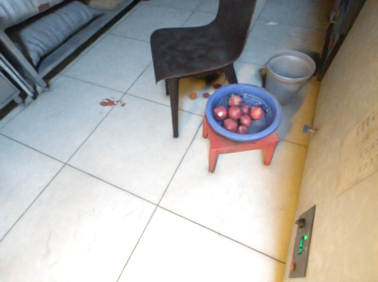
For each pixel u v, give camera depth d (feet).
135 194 3.429
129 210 3.292
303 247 2.122
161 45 3.267
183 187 3.432
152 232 3.088
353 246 1.357
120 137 4.088
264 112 3.086
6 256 3.059
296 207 3.127
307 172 2.928
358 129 1.848
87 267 2.902
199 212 3.194
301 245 2.185
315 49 5.104
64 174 3.732
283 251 2.829
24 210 3.421
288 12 6.120
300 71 4.035
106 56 5.603
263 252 2.841
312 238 2.018
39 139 4.214
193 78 4.864
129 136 4.085
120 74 5.145
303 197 2.721
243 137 2.607
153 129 4.134
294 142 3.736
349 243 1.411
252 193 3.292
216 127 2.723
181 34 3.395
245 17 2.613
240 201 3.238
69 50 5.177
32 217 3.348
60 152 4.001
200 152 3.769
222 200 3.268
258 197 3.251
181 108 4.382
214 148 2.979
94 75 5.200
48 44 4.884
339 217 1.656
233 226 3.049
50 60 4.971
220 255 2.860
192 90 4.650
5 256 3.060
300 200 2.803
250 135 2.611
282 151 3.655
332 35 4.119
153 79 4.951
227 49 3.040
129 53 5.599
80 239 3.110
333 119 2.610
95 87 4.950
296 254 2.244
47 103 4.774
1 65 4.110
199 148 3.816
